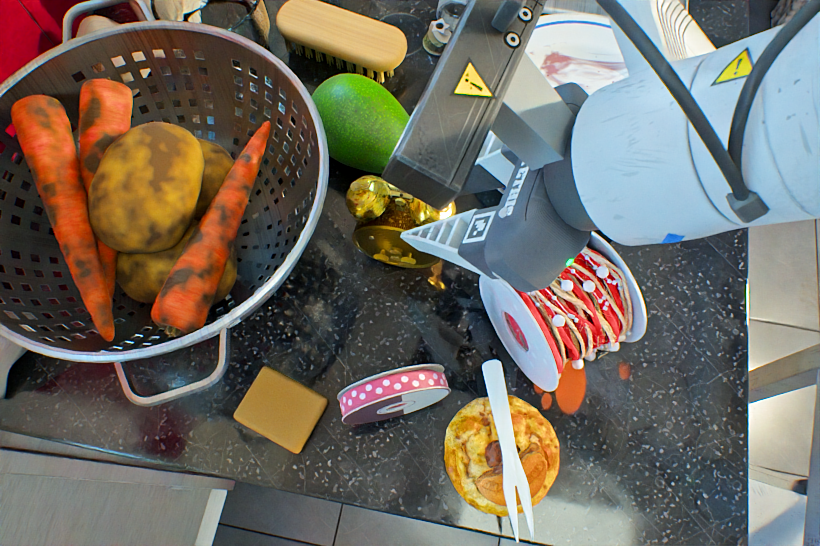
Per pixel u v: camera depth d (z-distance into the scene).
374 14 0.570
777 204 0.207
